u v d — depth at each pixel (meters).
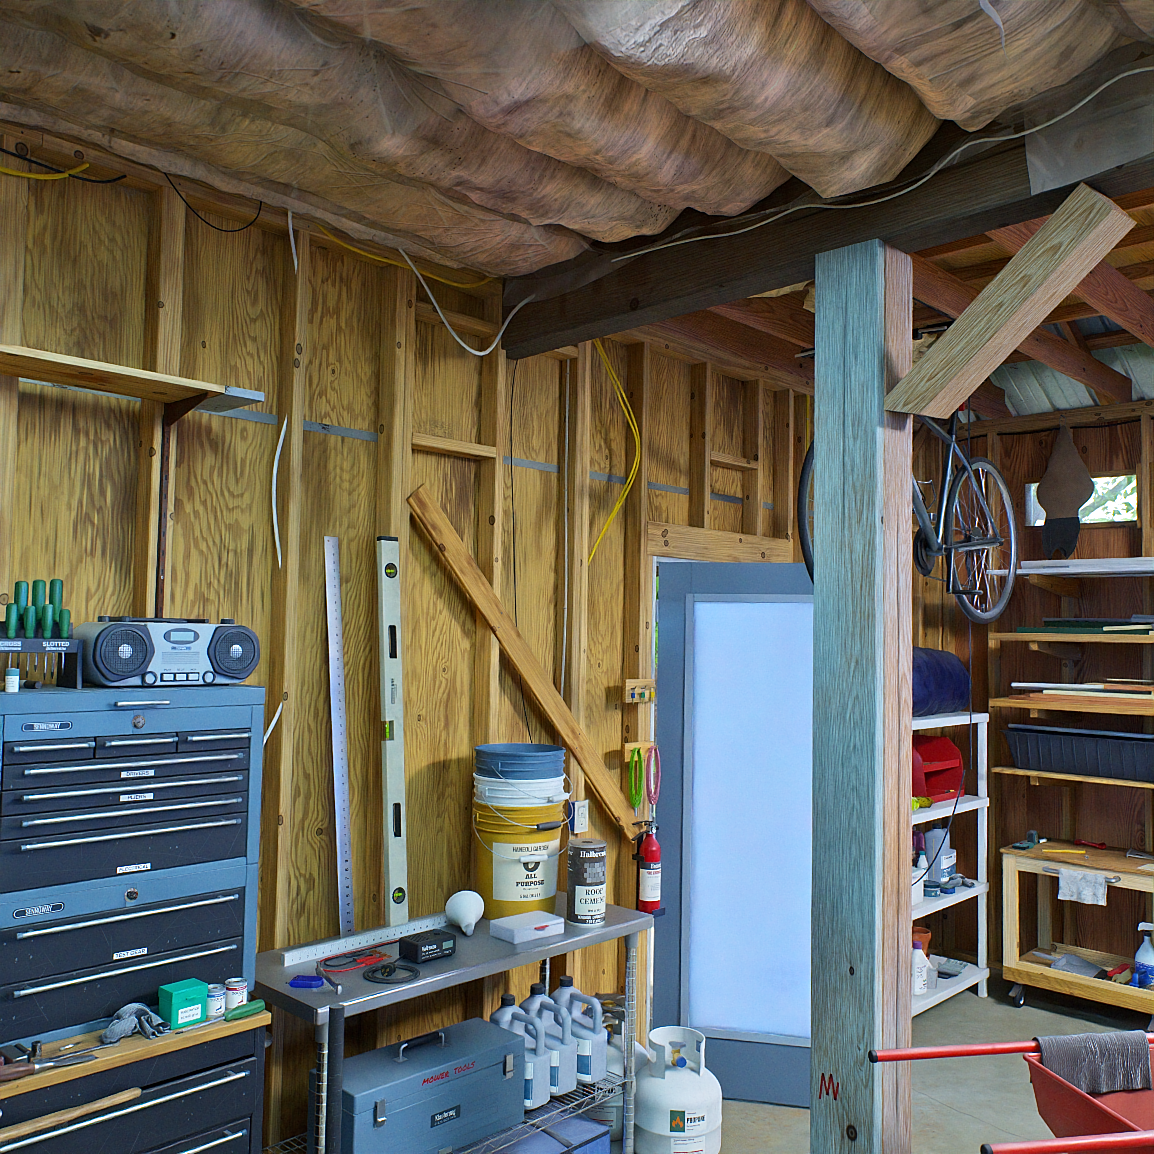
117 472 2.885
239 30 2.145
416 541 3.611
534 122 2.350
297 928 3.247
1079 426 5.858
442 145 2.565
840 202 2.773
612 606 4.323
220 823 2.542
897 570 2.703
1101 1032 5.027
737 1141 3.879
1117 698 5.070
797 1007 4.188
